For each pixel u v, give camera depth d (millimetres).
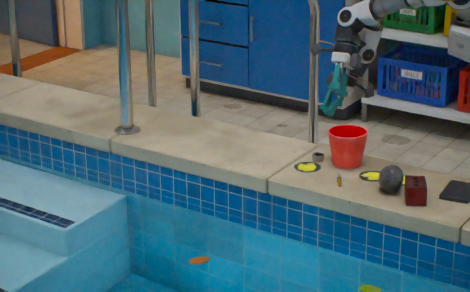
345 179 2704
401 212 2519
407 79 5437
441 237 2475
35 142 3206
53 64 6619
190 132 3038
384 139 5339
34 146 3215
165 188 2958
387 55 5561
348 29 2738
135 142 2962
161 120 3136
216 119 5632
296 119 5629
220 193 2848
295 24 5514
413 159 5080
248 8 5660
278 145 2937
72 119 3145
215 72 5915
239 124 5557
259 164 2804
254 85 5790
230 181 2788
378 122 5580
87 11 6888
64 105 3268
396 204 2556
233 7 5704
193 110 3327
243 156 2859
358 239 2637
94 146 3037
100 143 3019
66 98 3333
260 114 5707
